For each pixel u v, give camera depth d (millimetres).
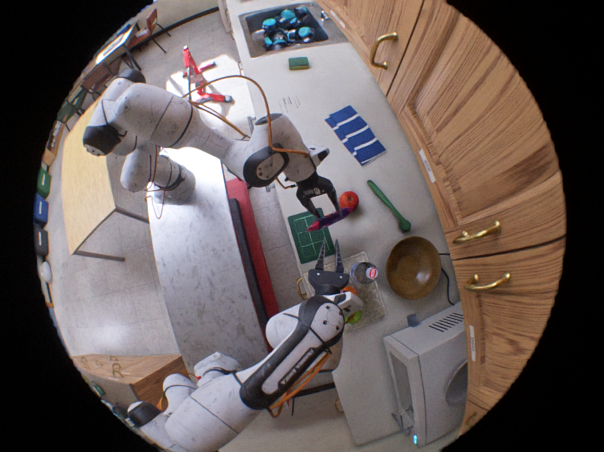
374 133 1027
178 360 1478
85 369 888
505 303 290
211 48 2257
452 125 333
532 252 213
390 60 422
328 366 483
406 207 970
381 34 404
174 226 1019
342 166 1002
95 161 1259
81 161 1269
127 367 1238
